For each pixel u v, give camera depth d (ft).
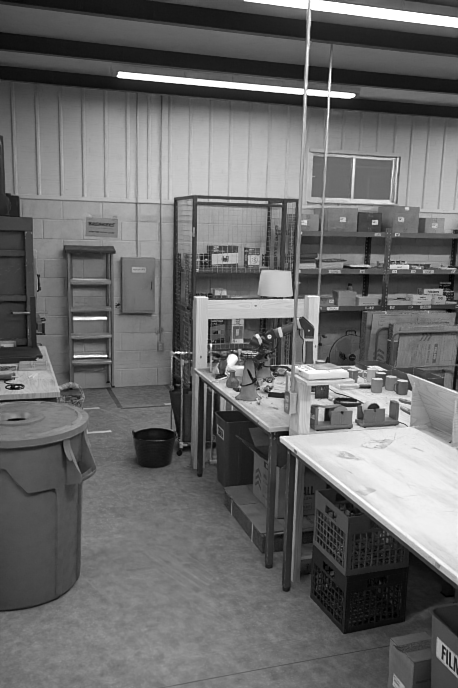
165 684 9.106
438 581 11.938
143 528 13.664
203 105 24.481
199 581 11.705
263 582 11.726
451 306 27.286
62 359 24.512
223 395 14.002
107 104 23.485
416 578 12.014
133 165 24.102
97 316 24.623
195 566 12.209
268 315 17.222
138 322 25.119
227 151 25.037
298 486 11.452
